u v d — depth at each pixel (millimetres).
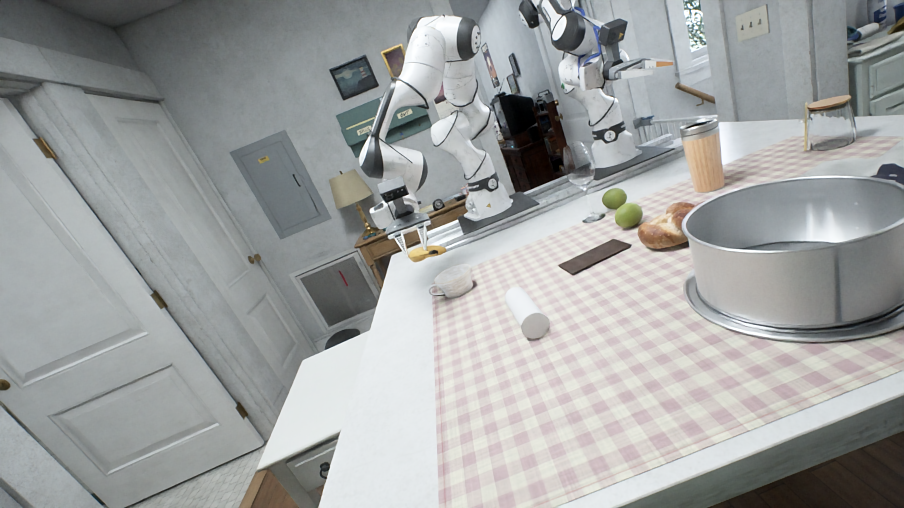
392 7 2390
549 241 1091
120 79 2051
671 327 584
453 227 1560
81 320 1842
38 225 1701
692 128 929
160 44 2276
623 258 838
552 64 3415
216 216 2451
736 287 517
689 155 969
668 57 2719
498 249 1194
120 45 2212
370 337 960
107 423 2005
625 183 1317
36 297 1780
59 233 1728
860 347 438
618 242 902
